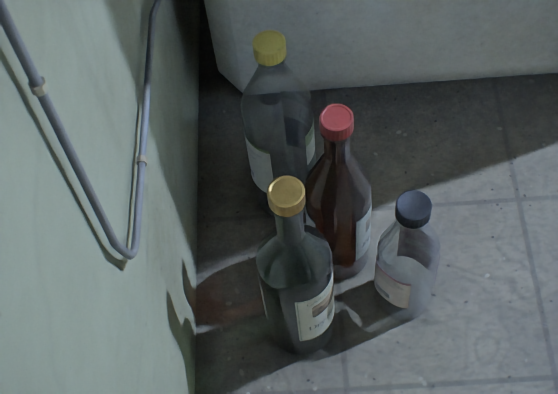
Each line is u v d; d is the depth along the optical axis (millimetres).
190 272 1014
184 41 1095
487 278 1033
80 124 570
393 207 1091
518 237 1058
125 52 729
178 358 890
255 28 991
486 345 991
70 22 562
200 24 1269
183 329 935
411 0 963
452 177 1108
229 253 1073
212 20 1012
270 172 998
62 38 541
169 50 968
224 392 983
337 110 827
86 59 597
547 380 965
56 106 518
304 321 912
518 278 1030
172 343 861
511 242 1055
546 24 1004
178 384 880
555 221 1066
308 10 970
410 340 1000
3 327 408
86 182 534
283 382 984
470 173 1109
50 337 477
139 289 721
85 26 600
